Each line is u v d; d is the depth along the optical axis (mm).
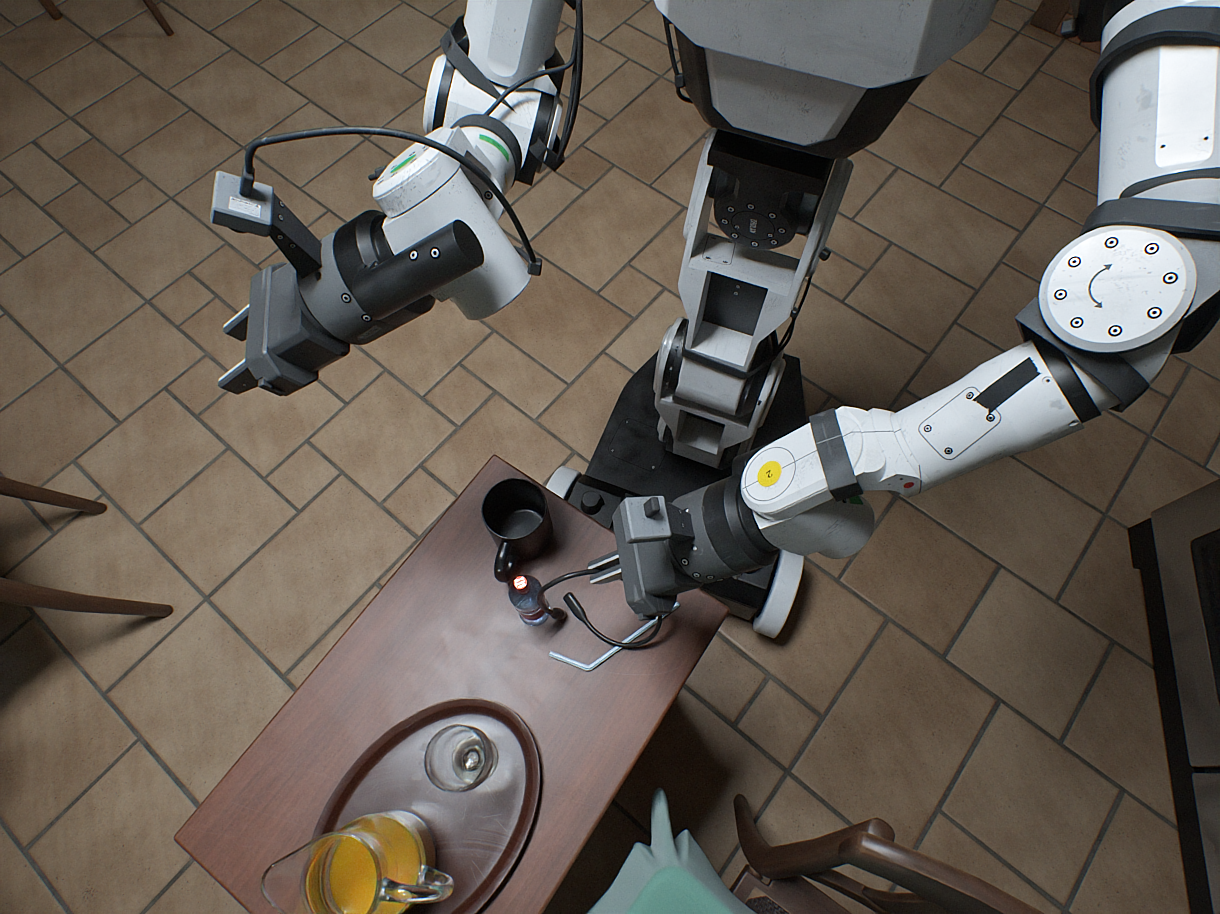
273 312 572
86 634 1589
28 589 1267
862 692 1525
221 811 810
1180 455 1760
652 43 2425
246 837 799
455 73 669
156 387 1860
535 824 802
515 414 1819
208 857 790
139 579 1642
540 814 806
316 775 825
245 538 1682
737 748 1480
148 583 1637
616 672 872
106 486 1741
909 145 2213
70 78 2369
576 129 2252
